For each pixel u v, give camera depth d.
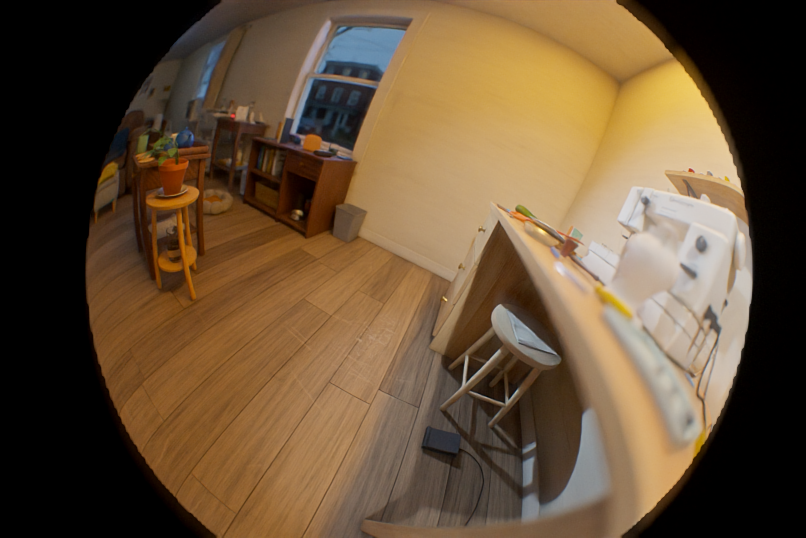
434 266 1.855
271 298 0.941
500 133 1.353
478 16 0.957
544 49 0.966
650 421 0.061
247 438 0.423
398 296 1.402
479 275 0.906
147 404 0.240
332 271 1.338
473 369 1.095
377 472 0.518
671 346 0.180
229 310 0.759
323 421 0.601
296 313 0.944
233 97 1.618
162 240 0.609
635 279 0.213
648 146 0.622
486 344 1.027
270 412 0.536
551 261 0.311
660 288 0.184
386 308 1.257
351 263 1.504
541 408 0.809
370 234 1.883
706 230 0.147
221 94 1.619
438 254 1.820
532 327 0.759
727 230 0.095
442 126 1.430
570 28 0.660
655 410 0.071
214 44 1.215
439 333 1.064
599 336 0.133
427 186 1.632
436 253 1.821
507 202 1.534
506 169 1.445
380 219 1.823
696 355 0.164
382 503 0.428
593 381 0.102
